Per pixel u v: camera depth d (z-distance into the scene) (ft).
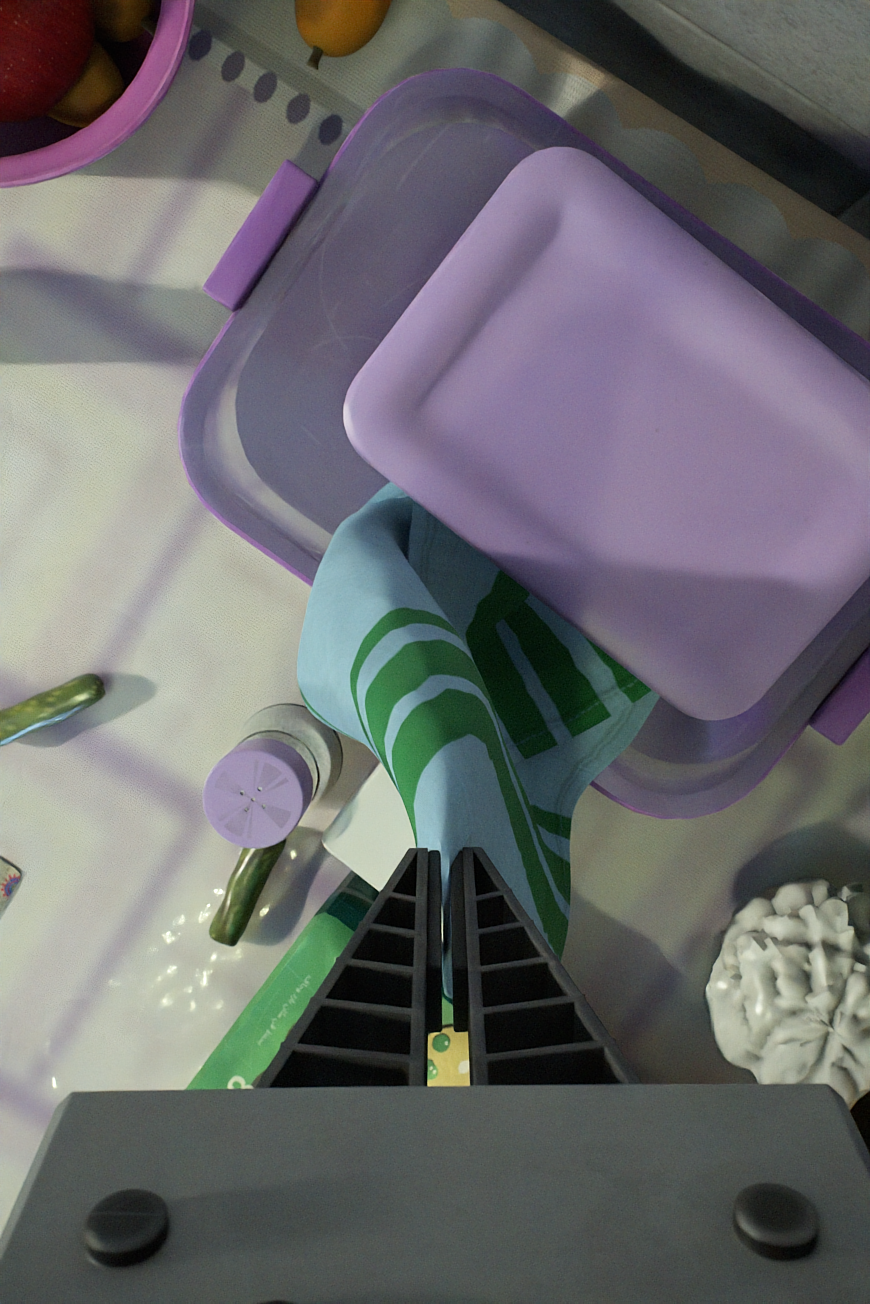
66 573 1.770
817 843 1.752
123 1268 0.282
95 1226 0.286
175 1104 0.334
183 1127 0.326
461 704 0.773
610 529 1.121
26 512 1.761
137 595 1.768
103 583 1.769
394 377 1.104
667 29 1.616
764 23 1.437
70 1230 0.293
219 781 1.528
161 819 1.815
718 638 1.128
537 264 1.091
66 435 1.741
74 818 1.824
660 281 1.078
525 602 1.316
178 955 1.845
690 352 1.093
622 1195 0.300
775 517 1.109
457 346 1.105
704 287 1.075
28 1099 1.896
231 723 1.786
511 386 1.108
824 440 1.096
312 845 1.805
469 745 0.718
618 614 1.122
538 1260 0.282
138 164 1.679
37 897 1.847
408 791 0.677
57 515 1.758
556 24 1.836
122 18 1.551
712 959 1.788
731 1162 0.310
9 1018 1.878
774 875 1.764
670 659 1.125
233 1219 0.295
